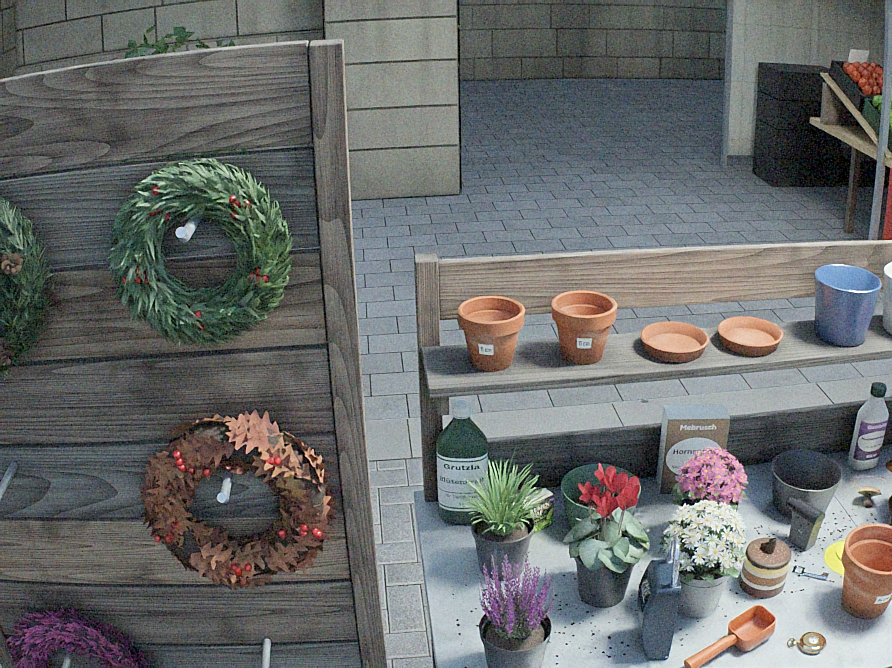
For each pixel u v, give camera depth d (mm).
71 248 1206
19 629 1433
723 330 1663
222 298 1198
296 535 1383
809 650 1348
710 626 1441
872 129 4890
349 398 1345
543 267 1637
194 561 1363
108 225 1201
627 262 1653
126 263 1158
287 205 1224
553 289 1657
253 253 1170
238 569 1372
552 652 1407
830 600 1469
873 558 1466
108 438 1333
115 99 1132
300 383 1334
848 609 1427
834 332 1615
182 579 1457
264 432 1316
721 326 1659
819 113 6547
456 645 1427
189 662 1539
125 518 1404
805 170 6726
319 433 1381
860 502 1729
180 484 1302
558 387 1543
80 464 1346
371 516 1436
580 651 1406
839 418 1864
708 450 1585
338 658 1567
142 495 1325
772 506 1741
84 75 1111
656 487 1822
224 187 1148
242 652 1539
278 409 1347
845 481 1801
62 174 1161
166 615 1487
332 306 1283
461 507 1706
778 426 1848
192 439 1274
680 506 1612
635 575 1576
